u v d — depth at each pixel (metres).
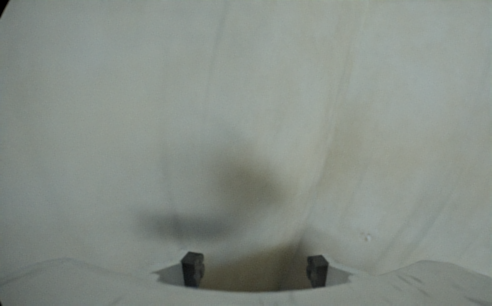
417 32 0.229
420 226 0.292
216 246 0.203
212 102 0.130
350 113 0.356
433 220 0.274
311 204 0.454
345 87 0.336
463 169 0.228
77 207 0.061
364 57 0.309
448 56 0.207
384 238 0.347
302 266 0.532
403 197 0.312
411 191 0.300
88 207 0.068
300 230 0.477
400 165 0.308
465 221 0.230
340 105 0.350
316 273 0.087
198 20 0.087
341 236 0.420
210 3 0.086
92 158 0.066
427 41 0.223
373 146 0.338
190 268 0.072
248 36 0.126
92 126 0.061
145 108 0.087
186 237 0.155
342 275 0.080
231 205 0.200
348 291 0.051
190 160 0.134
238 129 0.166
